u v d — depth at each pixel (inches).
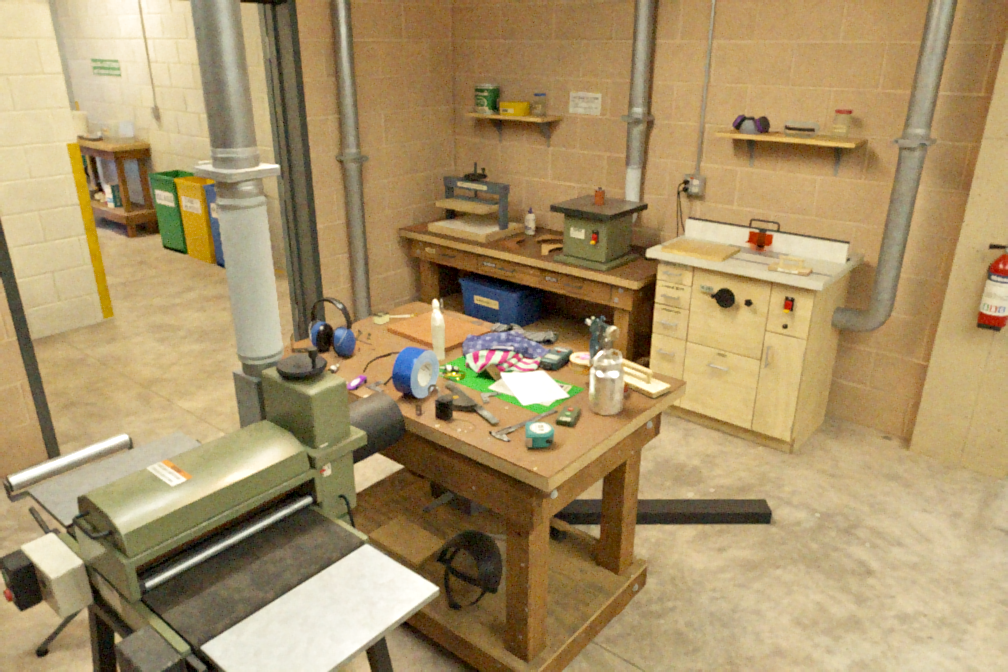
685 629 99.30
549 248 168.03
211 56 62.25
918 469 136.59
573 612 92.19
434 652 95.44
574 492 80.06
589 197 163.93
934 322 138.13
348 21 160.25
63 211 191.96
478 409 83.28
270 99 166.45
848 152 138.99
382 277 192.31
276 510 70.16
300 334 186.49
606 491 95.72
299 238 174.85
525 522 75.75
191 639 55.06
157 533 57.70
